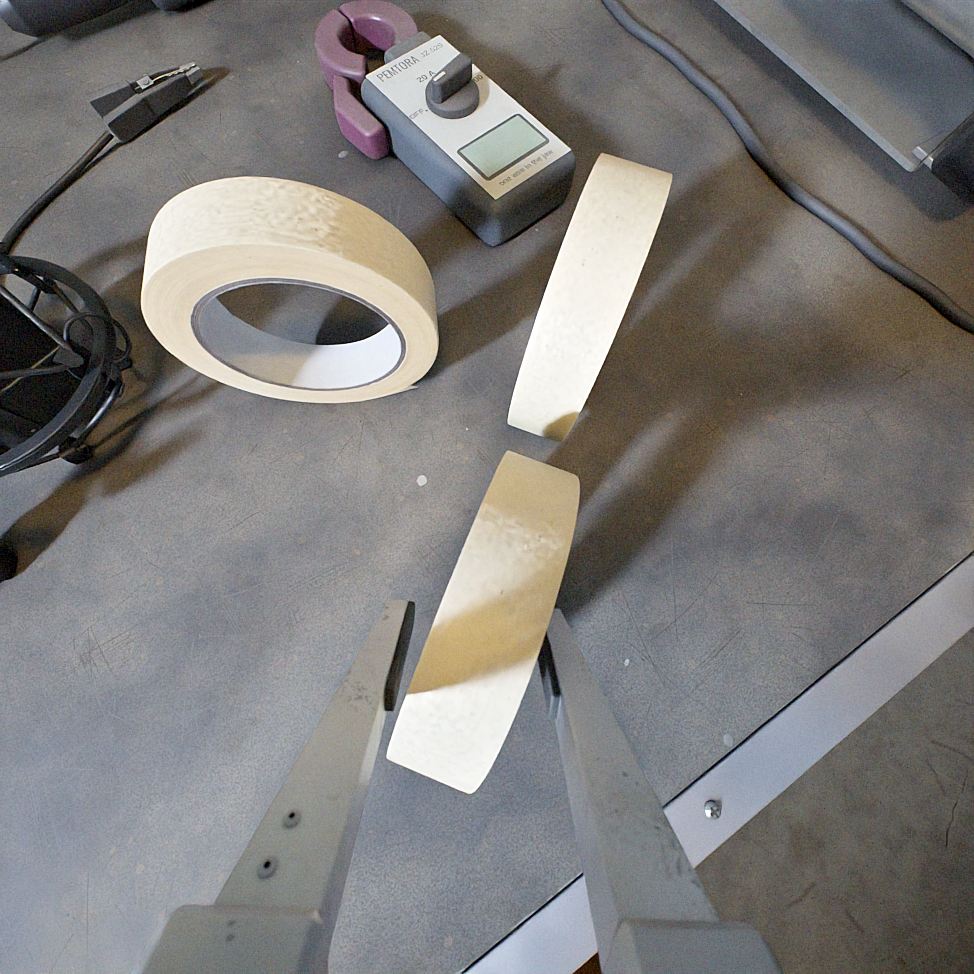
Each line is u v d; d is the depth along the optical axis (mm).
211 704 190
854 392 236
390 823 180
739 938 53
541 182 233
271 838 62
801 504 219
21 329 180
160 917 171
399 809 181
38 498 212
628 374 236
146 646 196
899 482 223
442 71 225
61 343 175
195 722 188
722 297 250
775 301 250
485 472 220
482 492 217
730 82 294
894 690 197
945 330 247
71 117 275
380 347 209
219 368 185
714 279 253
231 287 139
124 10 301
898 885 936
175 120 276
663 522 215
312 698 192
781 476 222
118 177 264
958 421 232
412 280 153
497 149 233
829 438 228
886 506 219
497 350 238
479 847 179
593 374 140
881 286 254
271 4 305
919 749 1005
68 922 170
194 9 303
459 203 243
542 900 174
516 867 177
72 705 189
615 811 69
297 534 210
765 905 922
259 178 129
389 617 114
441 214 261
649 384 234
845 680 197
